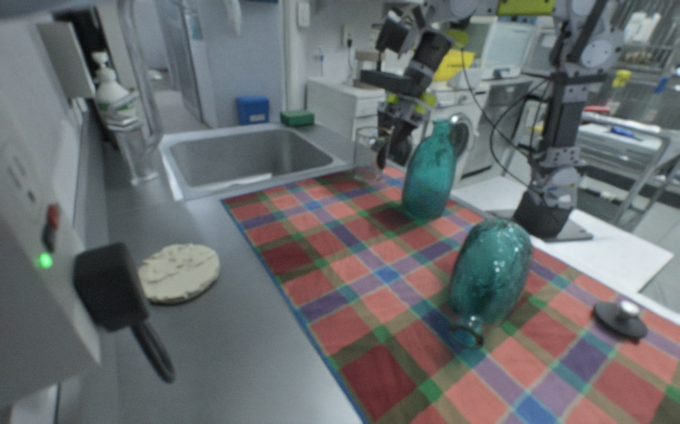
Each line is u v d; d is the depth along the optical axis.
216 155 0.837
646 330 0.345
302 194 0.580
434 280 0.407
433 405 0.272
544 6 0.483
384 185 0.634
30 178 0.133
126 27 0.474
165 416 0.253
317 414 0.262
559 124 0.567
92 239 0.343
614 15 2.606
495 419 0.266
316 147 0.799
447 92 1.991
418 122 0.562
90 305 0.151
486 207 0.782
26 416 0.157
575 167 0.603
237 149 0.863
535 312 0.371
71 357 0.136
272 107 3.356
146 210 0.506
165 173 0.622
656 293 1.683
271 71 3.162
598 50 0.494
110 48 0.716
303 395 0.274
